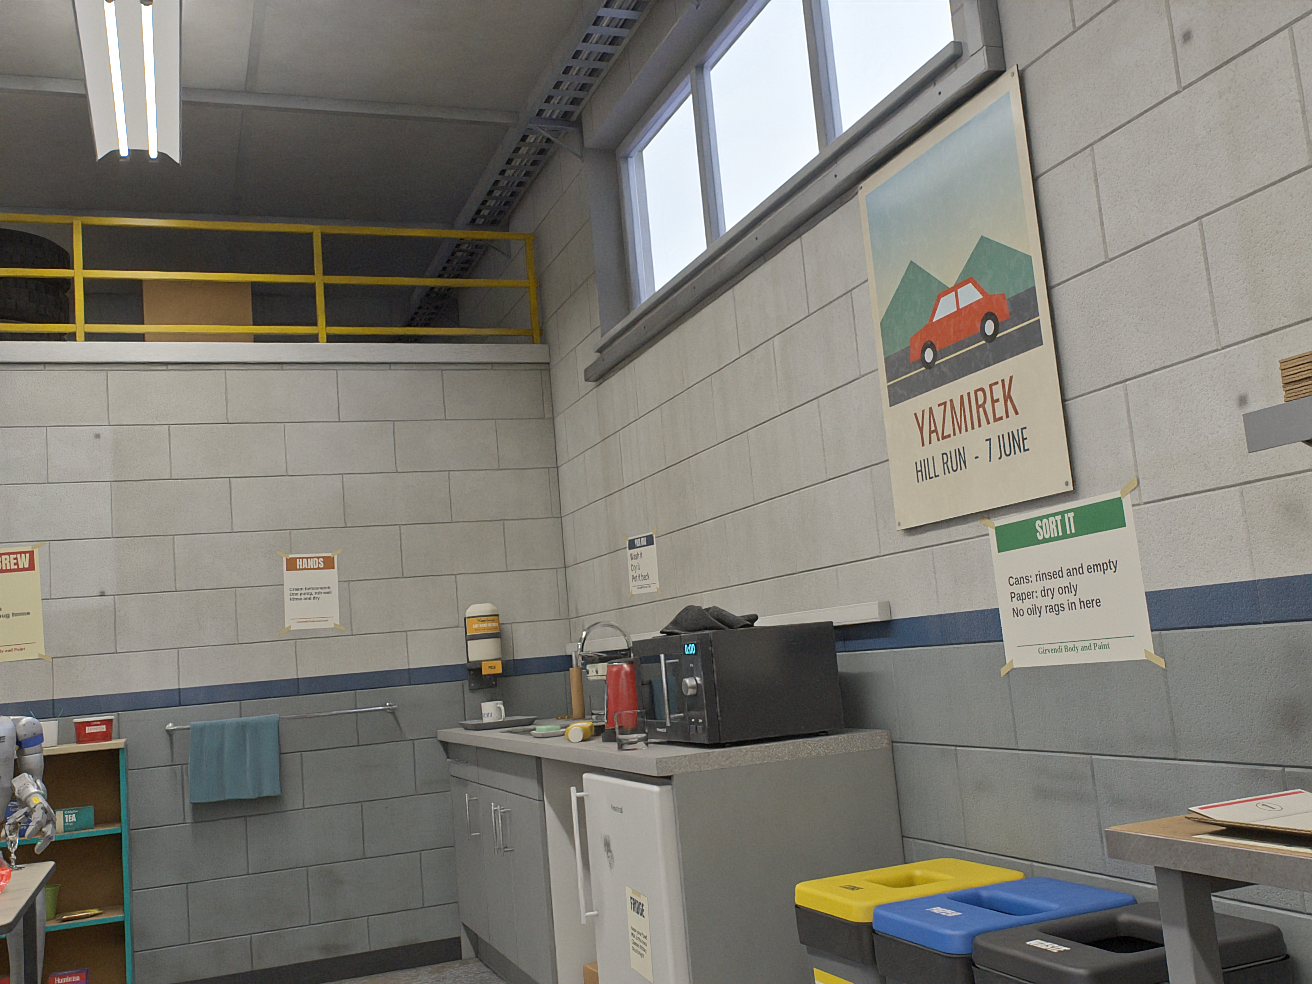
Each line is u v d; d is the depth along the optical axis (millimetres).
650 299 4299
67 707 4678
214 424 5017
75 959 4547
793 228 3330
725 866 2798
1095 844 2337
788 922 2830
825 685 2996
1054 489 2384
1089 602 2326
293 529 5061
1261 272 1937
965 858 2728
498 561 5330
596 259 4933
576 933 3838
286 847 4866
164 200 6551
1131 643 2227
